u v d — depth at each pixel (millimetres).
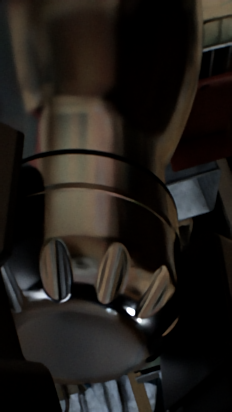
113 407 5925
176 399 152
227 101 873
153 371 2905
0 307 110
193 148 964
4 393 94
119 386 5978
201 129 939
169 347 162
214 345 147
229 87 834
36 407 96
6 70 167
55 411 98
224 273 156
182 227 3216
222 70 882
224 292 151
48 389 99
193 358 152
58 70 162
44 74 162
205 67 861
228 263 159
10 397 94
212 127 943
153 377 2899
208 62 850
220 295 152
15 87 165
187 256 169
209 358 147
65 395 5301
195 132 944
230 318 147
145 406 4089
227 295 151
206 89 824
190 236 3069
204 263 162
